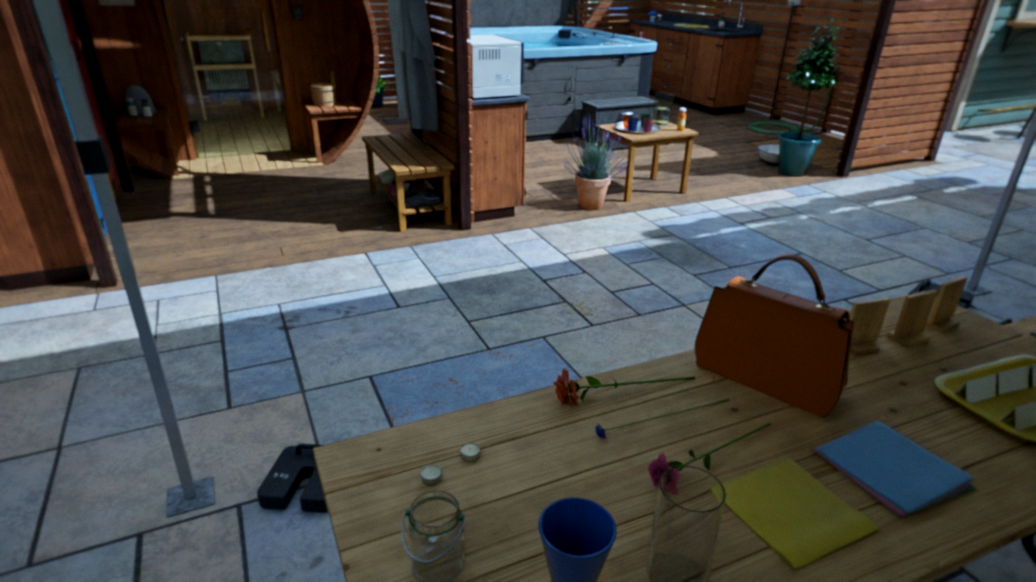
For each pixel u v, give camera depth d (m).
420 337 3.139
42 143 3.283
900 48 5.331
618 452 1.309
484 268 3.864
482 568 1.056
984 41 6.726
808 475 1.255
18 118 3.204
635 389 1.502
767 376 1.482
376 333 3.165
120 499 2.193
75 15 4.391
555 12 8.281
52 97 3.108
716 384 1.526
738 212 4.790
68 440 2.452
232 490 2.231
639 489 1.219
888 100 5.529
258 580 1.915
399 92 4.649
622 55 6.560
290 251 4.025
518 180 4.522
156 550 2.010
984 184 5.460
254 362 2.926
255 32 7.236
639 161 5.972
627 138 4.757
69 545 2.027
